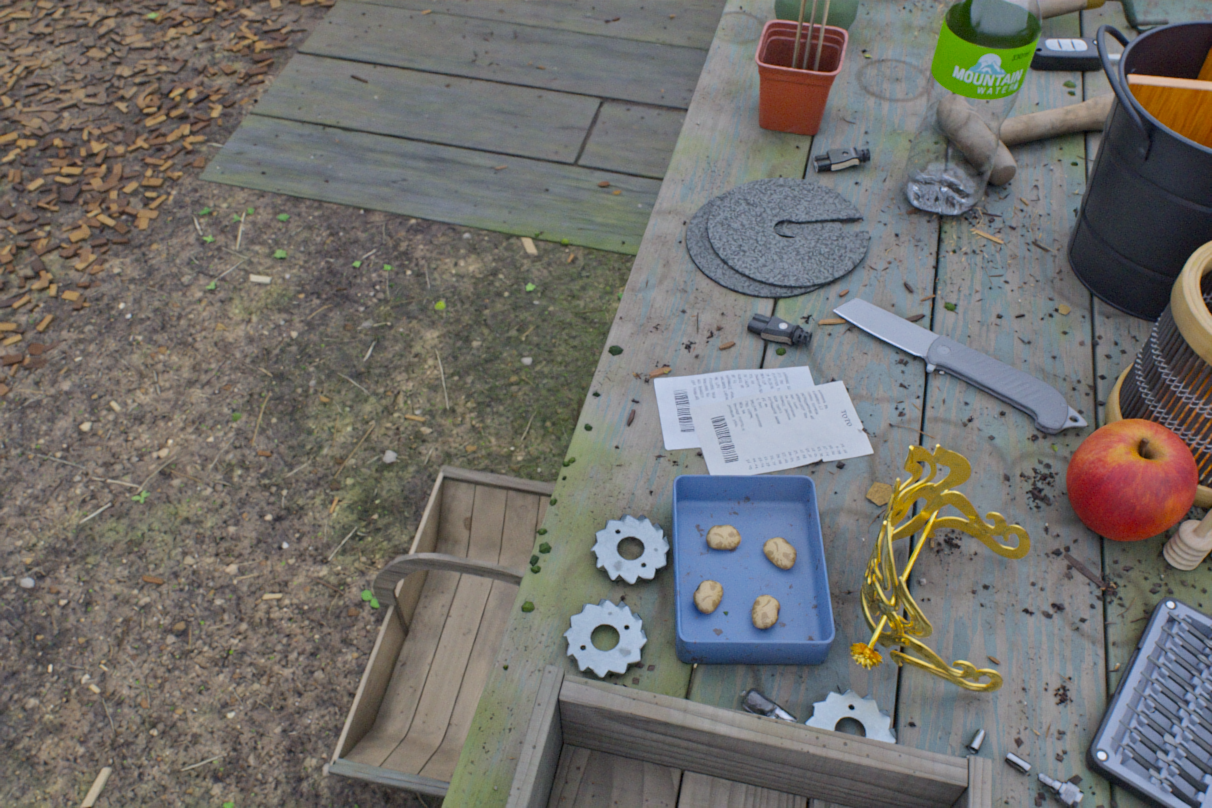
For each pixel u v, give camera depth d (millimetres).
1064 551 622
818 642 554
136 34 2408
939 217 812
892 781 475
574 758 525
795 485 628
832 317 744
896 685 586
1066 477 621
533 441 1650
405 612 1398
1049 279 766
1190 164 633
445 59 2321
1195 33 708
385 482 1599
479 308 1832
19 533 1549
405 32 2391
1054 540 627
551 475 1605
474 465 1619
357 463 1622
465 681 1372
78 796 1306
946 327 737
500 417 1679
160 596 1478
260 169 2085
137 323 1811
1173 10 979
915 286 763
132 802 1302
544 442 1649
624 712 483
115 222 1985
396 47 2352
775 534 629
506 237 1958
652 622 595
